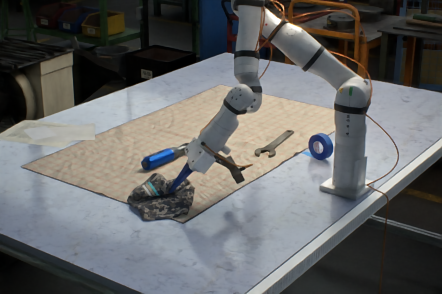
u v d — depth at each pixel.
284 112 3.021
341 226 2.146
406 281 3.500
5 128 3.464
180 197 2.258
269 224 2.149
